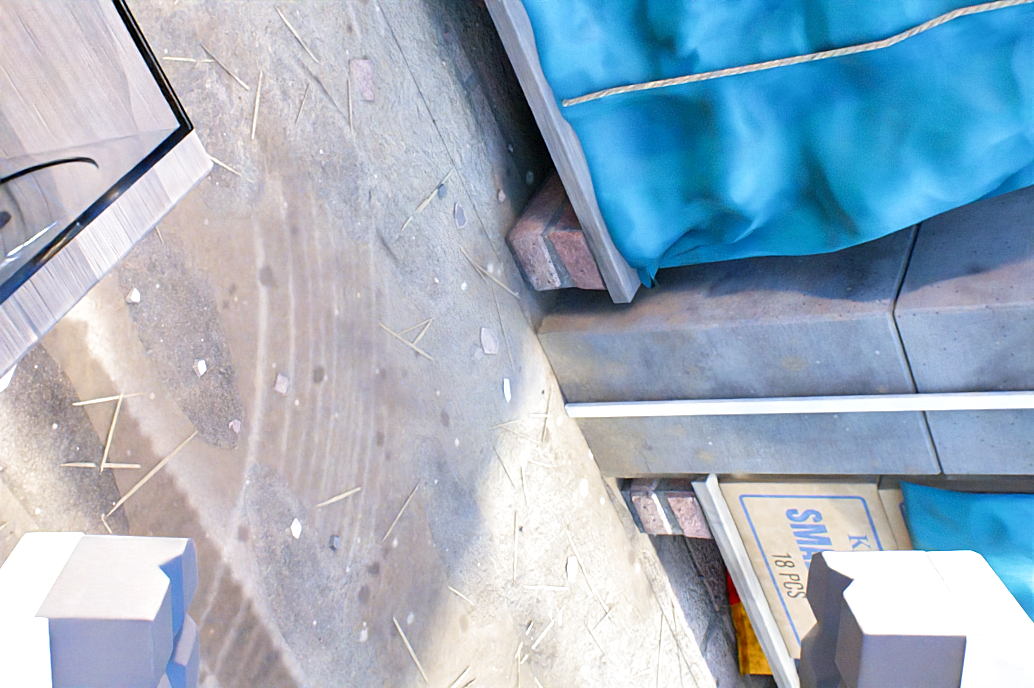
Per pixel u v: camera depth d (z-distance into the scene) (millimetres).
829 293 1904
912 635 110
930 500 2015
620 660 2245
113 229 399
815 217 1833
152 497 1444
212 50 1578
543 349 2129
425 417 1858
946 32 1627
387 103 1849
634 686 2275
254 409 1584
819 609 123
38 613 108
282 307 1639
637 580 2317
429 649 1820
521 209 2111
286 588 1601
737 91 1782
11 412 1307
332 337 1711
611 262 1990
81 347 1384
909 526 2059
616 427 2160
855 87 1738
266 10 1662
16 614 108
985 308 1752
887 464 1973
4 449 1296
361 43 1813
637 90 1846
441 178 1939
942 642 110
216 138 1570
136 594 112
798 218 1856
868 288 1879
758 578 2313
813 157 1785
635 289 2037
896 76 1692
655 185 1930
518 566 2016
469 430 1942
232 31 1609
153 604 111
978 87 1631
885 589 117
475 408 1960
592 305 2113
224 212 1570
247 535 1557
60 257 382
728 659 2595
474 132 2019
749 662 2641
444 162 1949
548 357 2129
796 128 1805
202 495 1504
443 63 1968
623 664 2253
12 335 367
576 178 1924
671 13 1762
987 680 108
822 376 1926
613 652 2228
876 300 1849
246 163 1605
